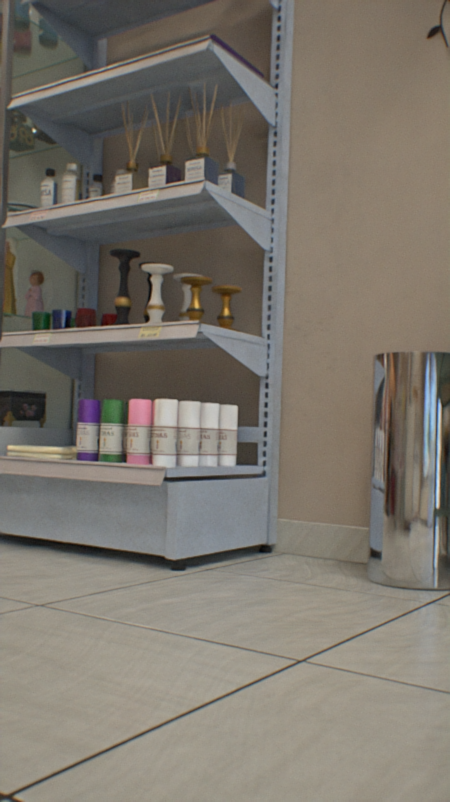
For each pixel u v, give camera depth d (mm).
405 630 1245
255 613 1326
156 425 1755
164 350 2284
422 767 725
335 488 1961
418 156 1882
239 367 2137
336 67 2016
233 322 2155
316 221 2027
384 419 1642
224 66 1938
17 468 1926
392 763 731
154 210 2043
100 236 2341
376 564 1643
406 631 1238
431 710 879
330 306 1993
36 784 666
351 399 1948
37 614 1267
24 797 640
